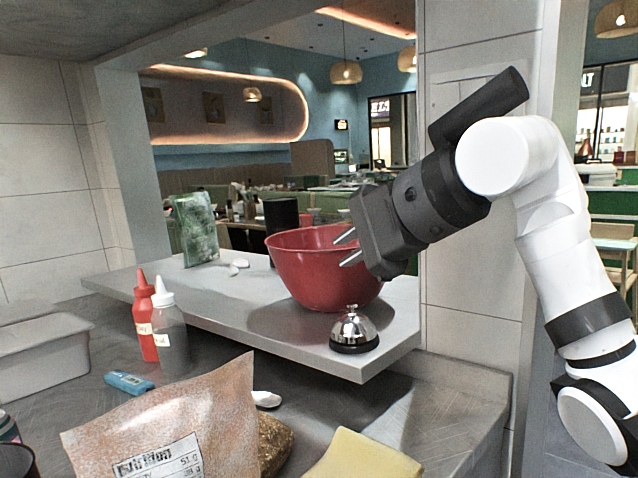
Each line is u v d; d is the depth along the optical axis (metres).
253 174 8.553
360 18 7.394
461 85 0.606
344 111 10.346
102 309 1.286
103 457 0.333
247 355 0.413
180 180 7.382
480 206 0.437
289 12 0.875
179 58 6.974
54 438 0.674
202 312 0.940
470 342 0.736
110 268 1.500
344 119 10.330
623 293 2.346
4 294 1.274
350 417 0.692
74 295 1.423
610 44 7.276
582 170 2.904
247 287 1.107
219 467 0.407
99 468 0.333
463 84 0.604
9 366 0.764
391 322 0.829
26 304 1.034
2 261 1.258
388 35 8.276
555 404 2.198
